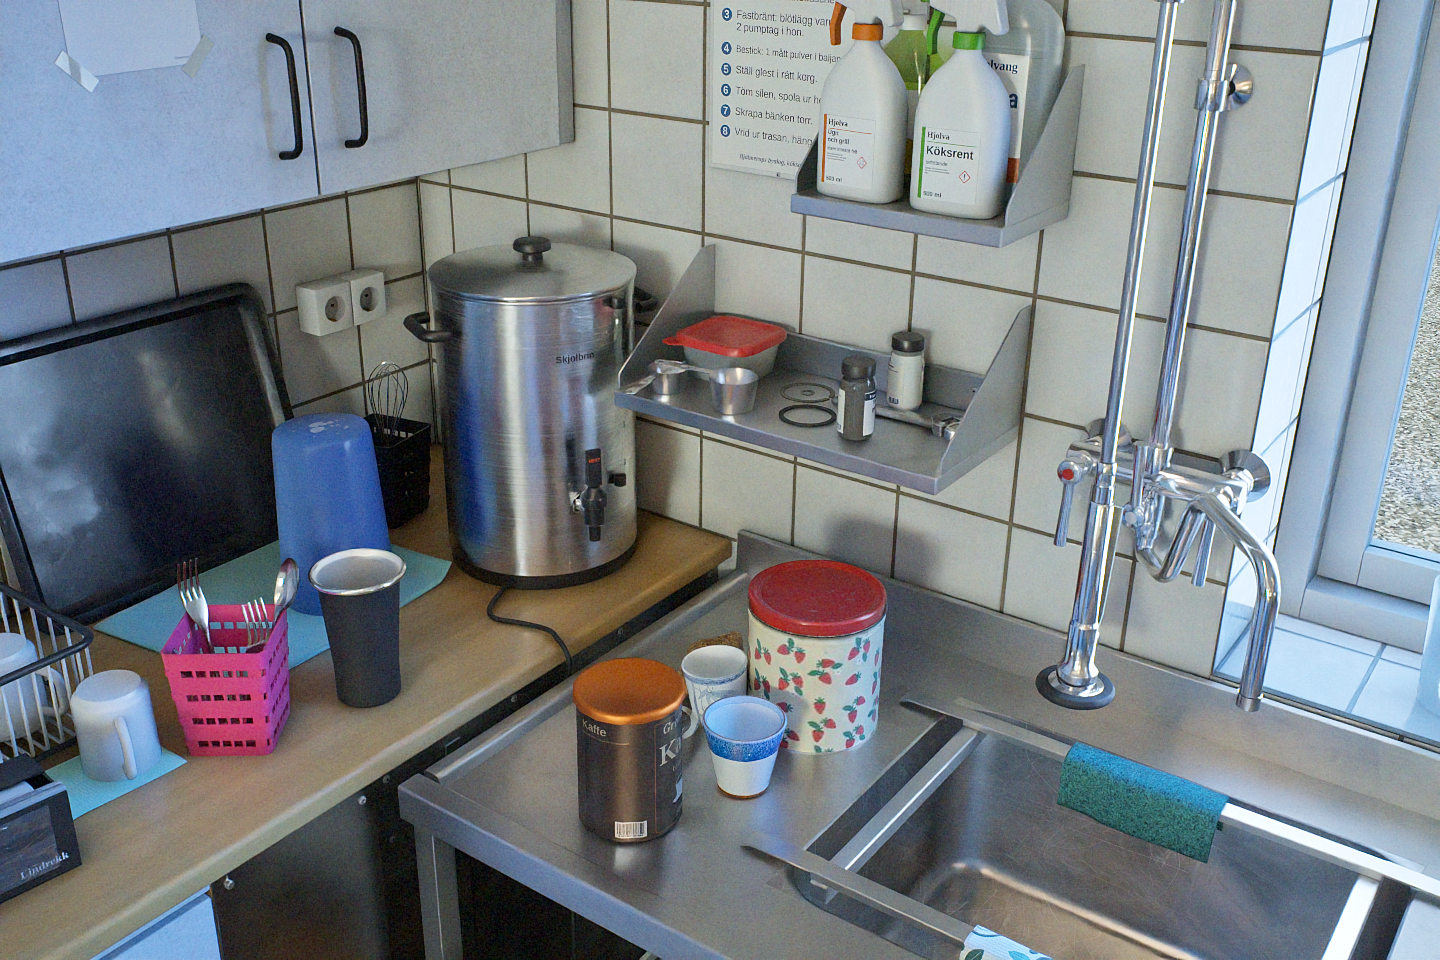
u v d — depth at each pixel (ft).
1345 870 5.006
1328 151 4.942
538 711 5.565
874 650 5.342
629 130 6.315
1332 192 5.172
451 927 5.366
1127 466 5.126
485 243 7.084
